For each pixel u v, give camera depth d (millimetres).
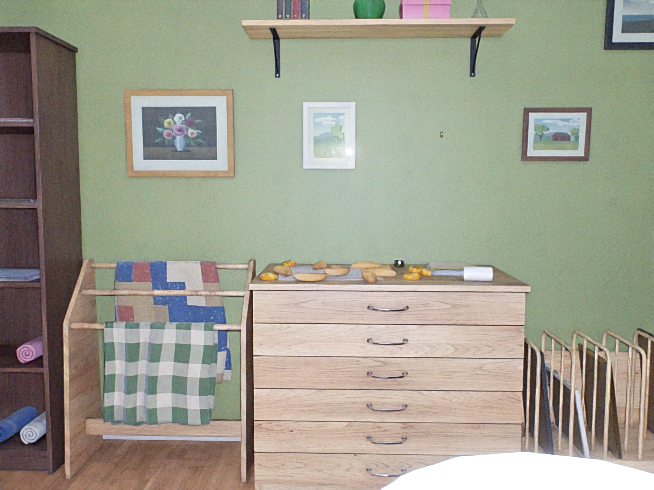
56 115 2563
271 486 2312
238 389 2873
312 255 2804
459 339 2206
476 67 2705
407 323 2207
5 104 2763
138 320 2697
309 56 2724
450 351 2211
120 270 2682
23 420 2719
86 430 2653
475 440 2238
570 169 2732
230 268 2681
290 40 2721
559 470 249
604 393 2463
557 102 2707
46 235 2482
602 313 2785
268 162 2772
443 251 2783
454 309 2197
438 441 2243
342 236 2792
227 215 2800
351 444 2254
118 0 2729
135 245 2827
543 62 2694
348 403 2241
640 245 2752
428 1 2498
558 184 2739
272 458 2269
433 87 2719
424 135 2739
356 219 2783
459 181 2752
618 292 2774
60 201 2602
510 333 2198
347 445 2255
